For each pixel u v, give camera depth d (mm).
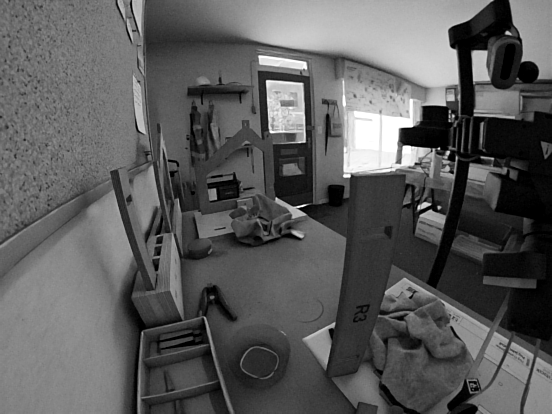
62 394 79
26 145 104
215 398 197
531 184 111
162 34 1593
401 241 1920
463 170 415
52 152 145
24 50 81
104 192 272
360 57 2545
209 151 2249
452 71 2374
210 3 1251
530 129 96
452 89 3032
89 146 238
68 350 113
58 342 106
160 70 1842
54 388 75
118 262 311
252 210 717
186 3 1186
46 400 62
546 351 415
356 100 2913
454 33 307
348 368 218
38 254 117
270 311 364
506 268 104
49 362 85
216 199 2135
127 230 255
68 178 177
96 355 153
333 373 219
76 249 187
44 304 107
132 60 492
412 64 2496
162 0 1070
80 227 206
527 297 101
